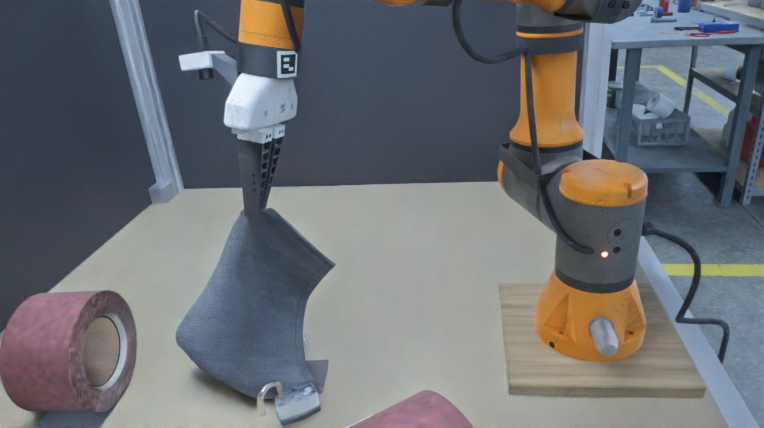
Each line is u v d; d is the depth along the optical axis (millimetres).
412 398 449
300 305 698
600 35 983
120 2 1060
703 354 649
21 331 576
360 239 974
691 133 3395
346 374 664
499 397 611
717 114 4439
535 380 606
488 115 1103
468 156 1146
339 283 849
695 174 3382
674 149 3168
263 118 553
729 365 1885
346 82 1108
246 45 545
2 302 798
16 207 827
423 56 1068
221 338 617
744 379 1820
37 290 867
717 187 3190
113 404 637
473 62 1061
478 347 690
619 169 594
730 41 2565
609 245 579
